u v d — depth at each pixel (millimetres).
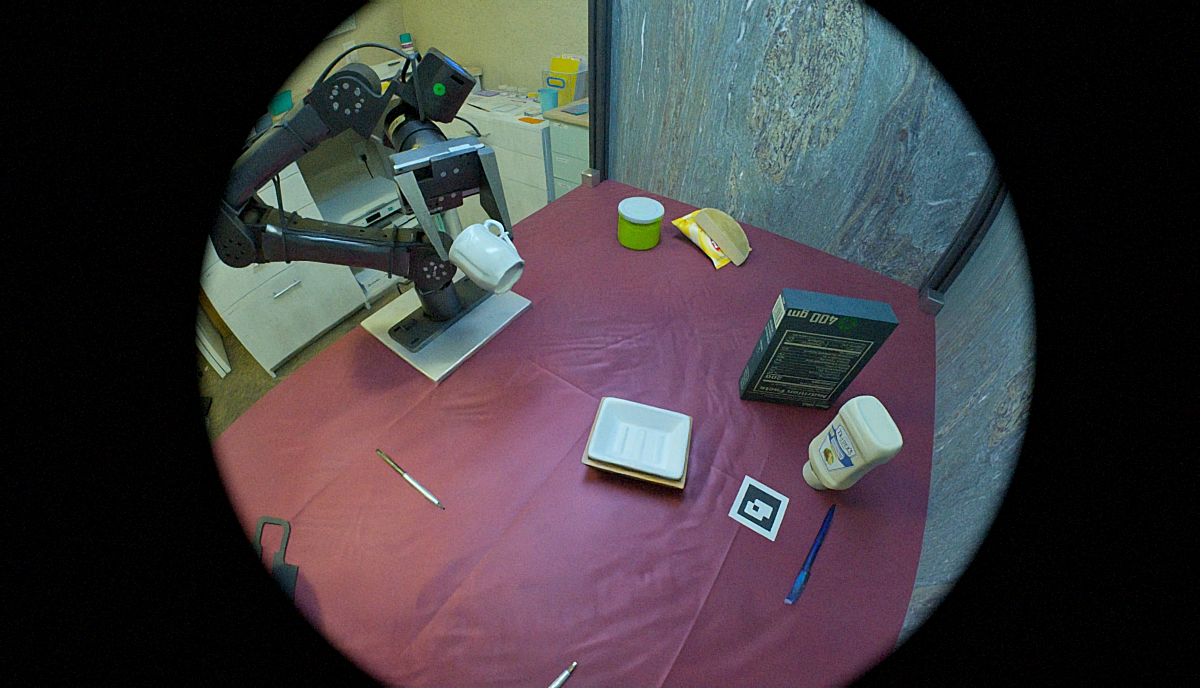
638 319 647
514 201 1597
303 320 1458
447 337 587
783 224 836
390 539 390
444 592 358
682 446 435
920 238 680
